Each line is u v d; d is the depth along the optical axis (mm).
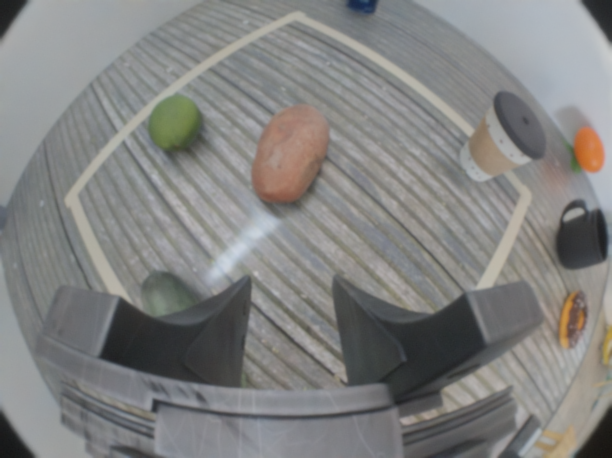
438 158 284
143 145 279
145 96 299
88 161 274
